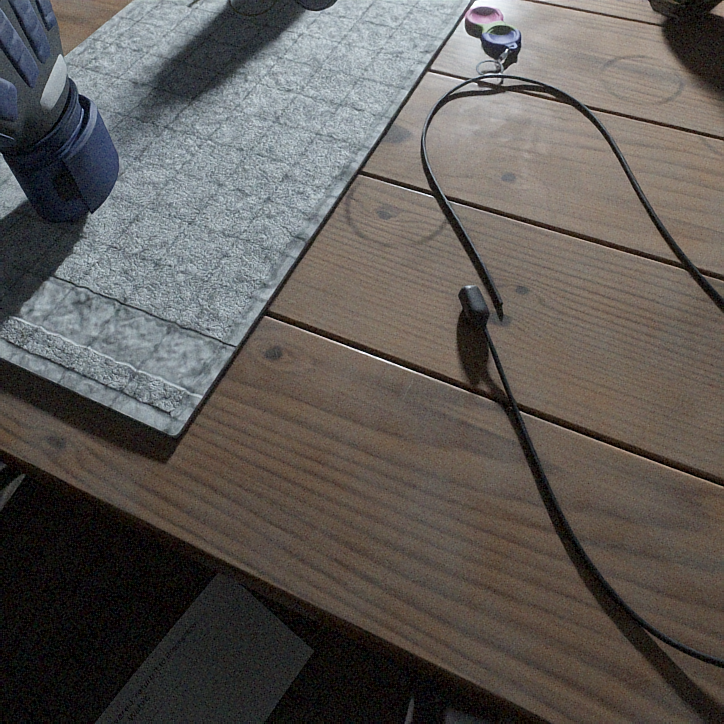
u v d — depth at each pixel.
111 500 0.397
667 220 0.524
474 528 0.382
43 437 0.424
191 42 0.688
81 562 0.652
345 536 0.381
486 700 0.338
